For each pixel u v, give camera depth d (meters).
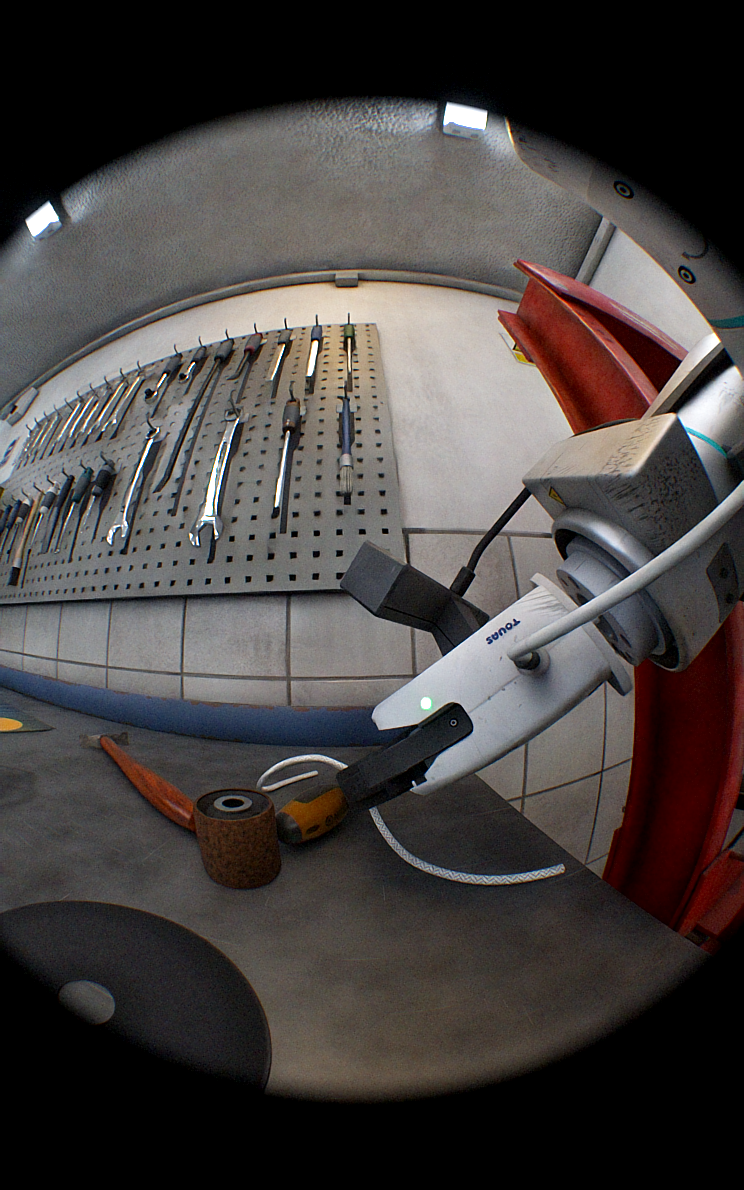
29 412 0.707
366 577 0.131
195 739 0.387
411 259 0.717
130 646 0.464
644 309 0.378
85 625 0.472
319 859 0.133
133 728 0.385
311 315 0.696
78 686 0.407
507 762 0.423
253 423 0.546
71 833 0.090
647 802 0.160
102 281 0.470
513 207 0.342
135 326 0.755
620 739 0.420
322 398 0.588
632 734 0.421
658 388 0.249
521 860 0.109
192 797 0.196
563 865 0.088
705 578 0.056
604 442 0.077
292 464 0.519
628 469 0.056
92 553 0.485
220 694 0.449
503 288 0.755
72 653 0.458
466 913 0.078
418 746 0.112
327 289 0.758
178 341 0.697
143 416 0.572
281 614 0.479
